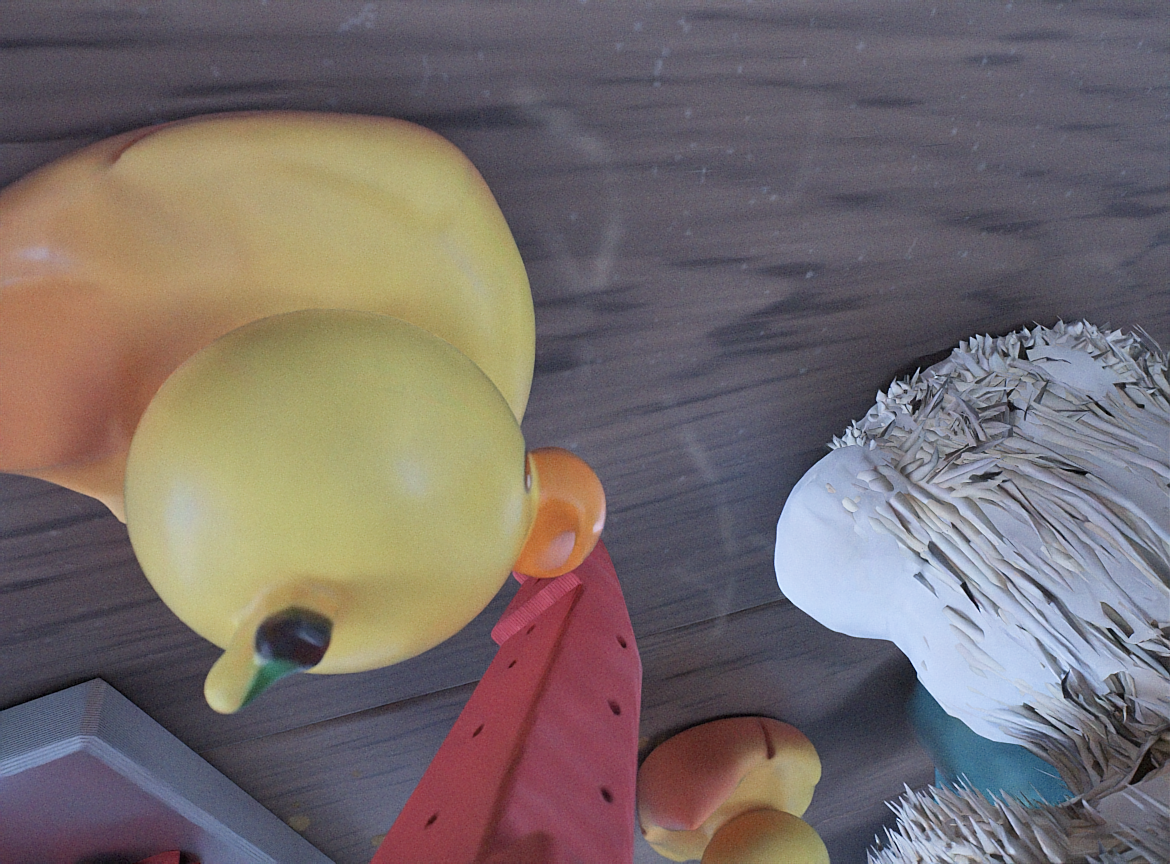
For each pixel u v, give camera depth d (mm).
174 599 57
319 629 53
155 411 55
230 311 68
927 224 109
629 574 142
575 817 55
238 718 134
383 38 72
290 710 137
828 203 101
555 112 82
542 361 103
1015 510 105
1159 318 142
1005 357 119
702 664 175
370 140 65
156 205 60
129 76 68
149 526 54
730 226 98
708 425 122
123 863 130
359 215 65
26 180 60
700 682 180
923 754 275
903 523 113
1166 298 139
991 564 104
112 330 66
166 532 53
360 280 67
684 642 165
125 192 59
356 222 65
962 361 124
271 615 53
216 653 121
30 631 106
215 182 61
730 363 114
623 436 118
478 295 71
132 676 118
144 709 124
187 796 126
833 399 127
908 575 114
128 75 68
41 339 63
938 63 92
